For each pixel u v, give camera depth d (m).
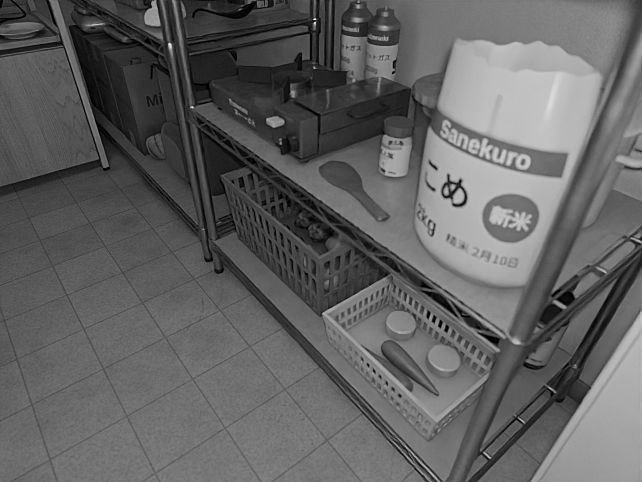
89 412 0.981
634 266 0.772
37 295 1.250
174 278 1.311
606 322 0.855
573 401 1.021
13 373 1.054
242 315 1.205
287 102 0.892
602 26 0.711
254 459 0.908
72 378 1.046
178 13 0.903
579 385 0.995
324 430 0.958
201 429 0.955
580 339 0.956
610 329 0.894
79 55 1.832
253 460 0.906
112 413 0.980
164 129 1.392
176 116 1.362
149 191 1.670
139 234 1.469
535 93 0.427
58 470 0.885
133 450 0.918
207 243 1.328
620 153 0.599
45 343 1.123
